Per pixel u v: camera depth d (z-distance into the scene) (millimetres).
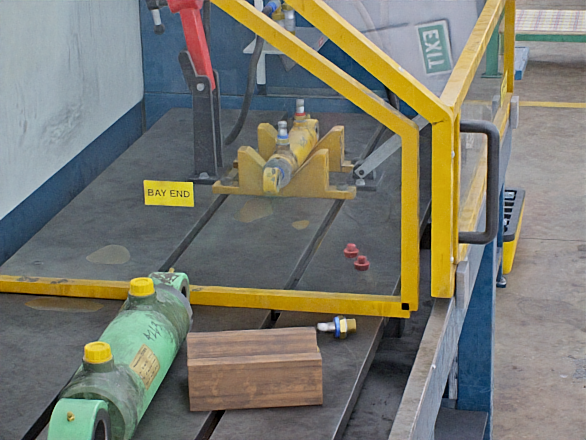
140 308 1937
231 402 1872
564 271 4579
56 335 2101
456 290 2146
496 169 2113
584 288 4450
